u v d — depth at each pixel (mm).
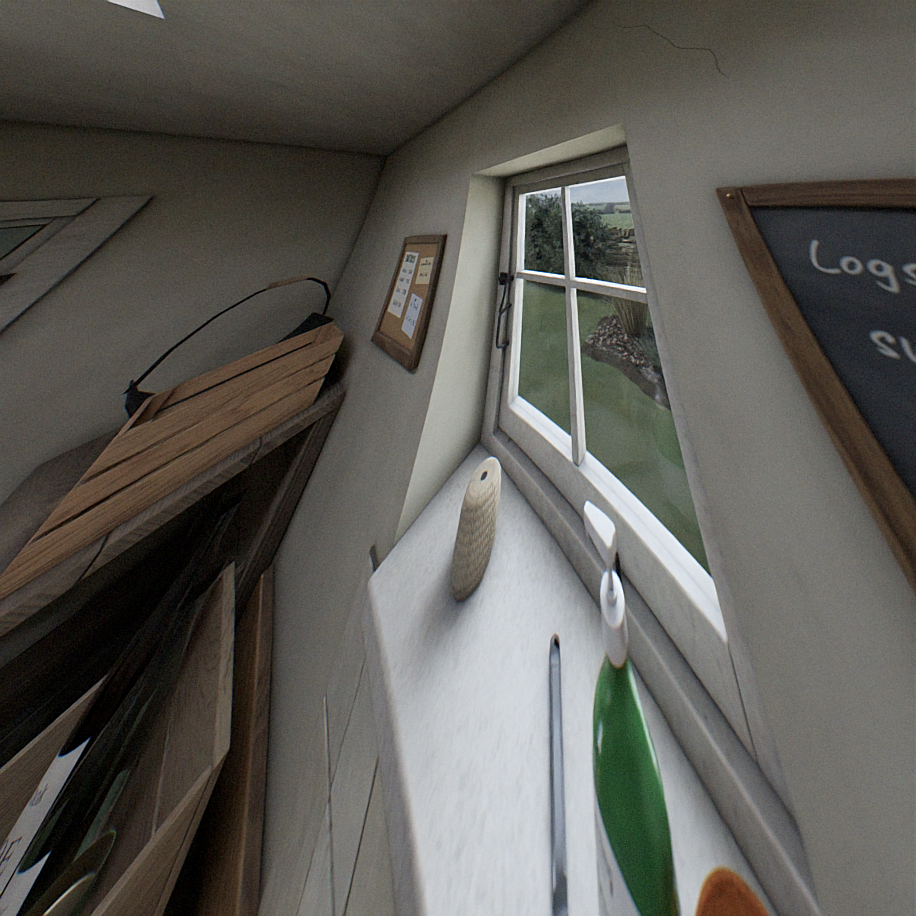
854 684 238
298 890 494
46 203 1163
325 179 1590
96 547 724
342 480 755
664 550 445
